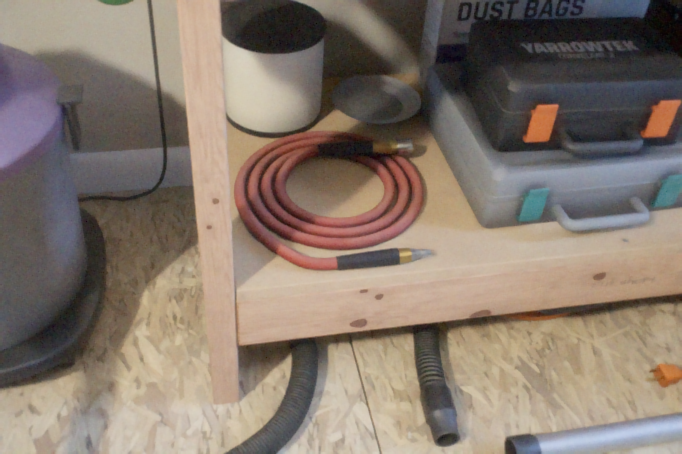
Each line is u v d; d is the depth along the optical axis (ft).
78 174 4.494
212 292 3.014
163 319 3.893
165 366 3.673
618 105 3.257
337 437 3.440
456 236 3.373
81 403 3.489
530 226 3.458
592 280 3.477
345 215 3.431
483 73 3.412
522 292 3.430
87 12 3.900
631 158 3.377
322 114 4.040
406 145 3.669
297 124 3.845
